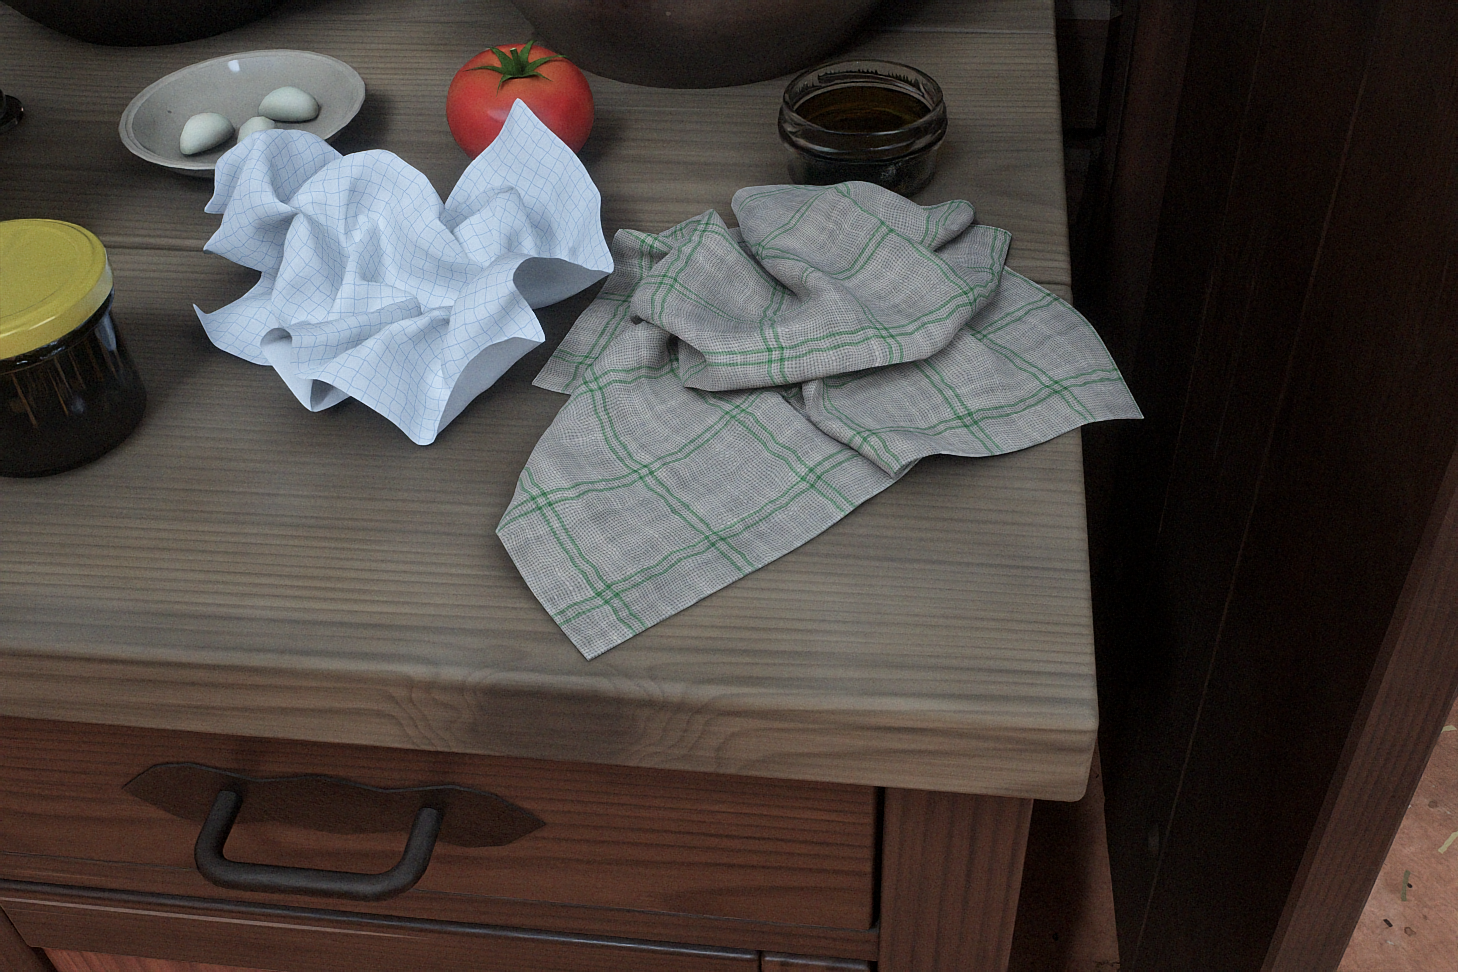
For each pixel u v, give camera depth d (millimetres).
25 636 441
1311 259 592
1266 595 639
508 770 479
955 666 417
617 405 492
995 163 612
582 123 600
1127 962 958
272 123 625
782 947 533
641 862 505
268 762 493
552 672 422
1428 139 464
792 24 634
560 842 503
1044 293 542
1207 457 770
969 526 458
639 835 494
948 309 499
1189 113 851
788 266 516
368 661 428
